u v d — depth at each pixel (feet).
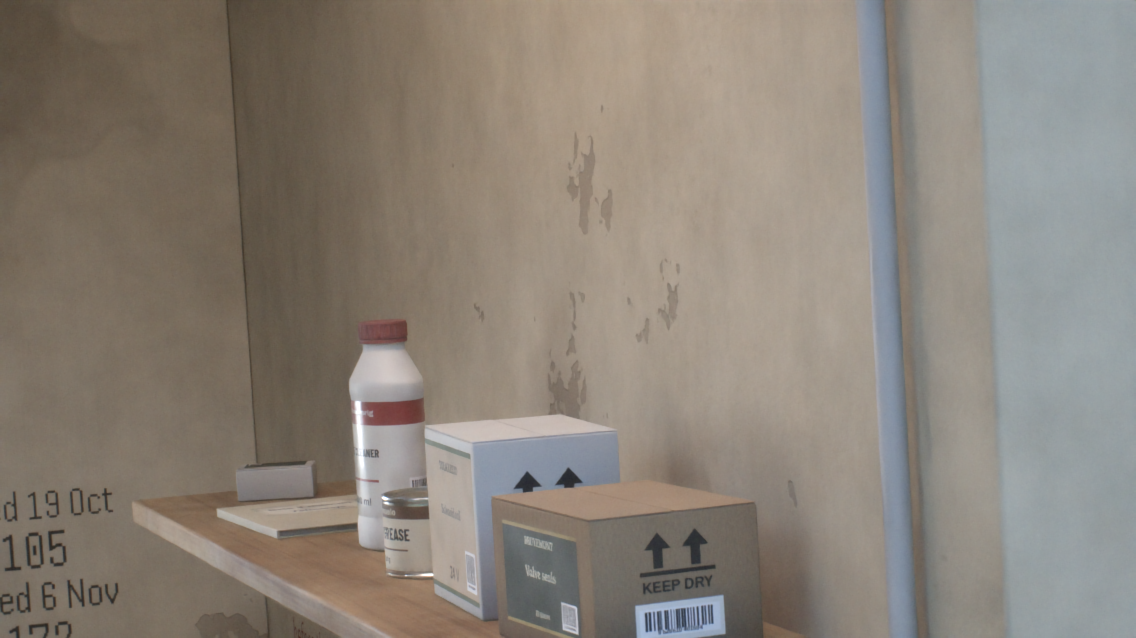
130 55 10.576
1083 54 5.180
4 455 10.481
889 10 5.437
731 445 6.342
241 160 10.666
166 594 10.682
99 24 10.537
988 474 5.194
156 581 10.669
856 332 5.683
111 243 10.577
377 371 7.629
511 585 6.144
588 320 7.170
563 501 6.054
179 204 10.650
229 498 9.066
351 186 9.214
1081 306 5.195
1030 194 5.156
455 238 8.184
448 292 8.288
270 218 10.298
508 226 7.719
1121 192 5.212
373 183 8.963
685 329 6.552
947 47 5.223
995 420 5.158
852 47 5.604
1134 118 5.216
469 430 6.658
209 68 10.668
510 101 7.624
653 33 6.605
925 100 5.323
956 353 5.279
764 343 6.125
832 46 5.690
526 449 6.436
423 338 8.565
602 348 7.088
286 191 10.041
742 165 6.167
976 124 5.139
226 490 10.740
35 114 10.476
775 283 6.046
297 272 9.977
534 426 6.670
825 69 5.730
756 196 6.107
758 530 6.232
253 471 8.941
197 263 10.678
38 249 10.495
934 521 5.416
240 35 10.533
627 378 6.935
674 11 6.472
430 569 7.106
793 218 5.933
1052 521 5.191
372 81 8.888
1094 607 5.223
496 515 6.198
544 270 7.463
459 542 6.574
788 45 5.892
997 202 5.136
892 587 5.445
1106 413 5.218
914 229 5.406
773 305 6.064
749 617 5.879
